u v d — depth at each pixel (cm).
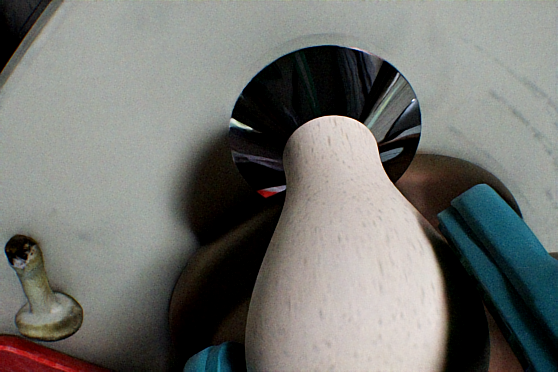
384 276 6.5
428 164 20.3
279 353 6.5
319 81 12.0
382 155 13.1
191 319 21.9
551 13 17.9
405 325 6.1
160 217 20.4
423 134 20.9
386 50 17.5
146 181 18.9
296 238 7.9
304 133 11.9
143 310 24.5
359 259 6.8
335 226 7.6
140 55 15.2
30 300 19.4
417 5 16.4
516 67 19.5
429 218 19.8
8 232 18.7
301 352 6.3
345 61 12.0
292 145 12.0
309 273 6.9
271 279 7.5
